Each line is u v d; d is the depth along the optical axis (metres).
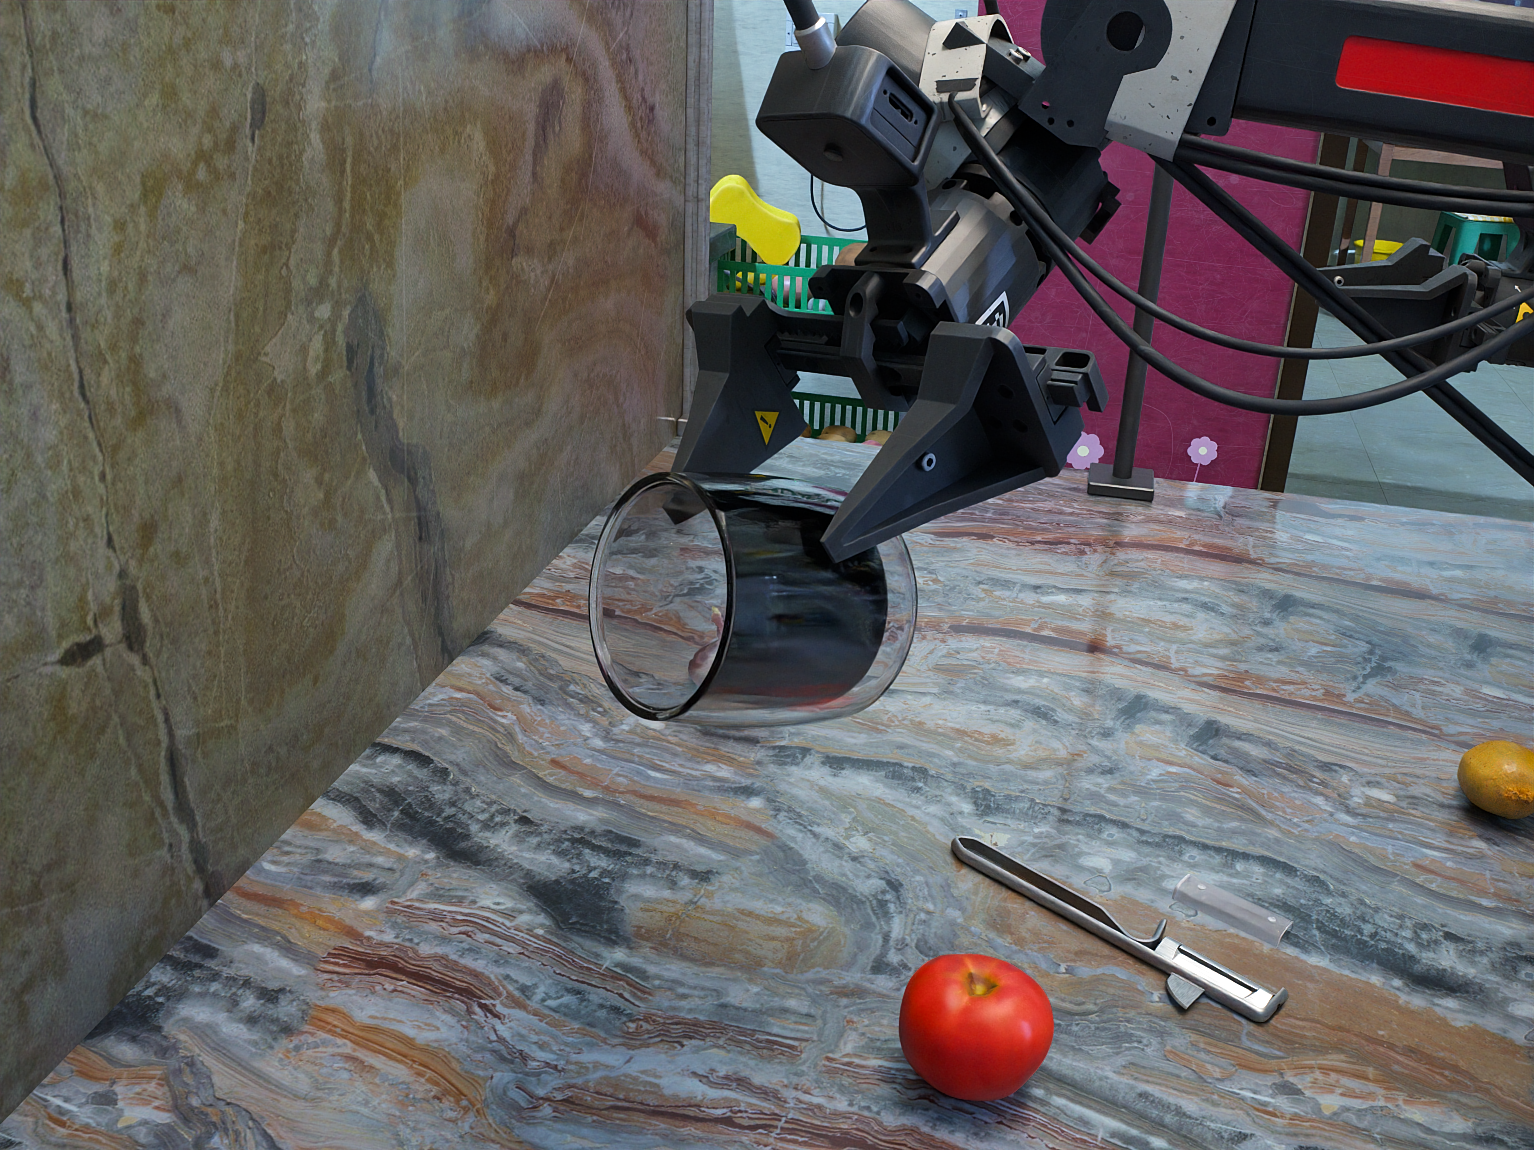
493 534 0.967
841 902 0.707
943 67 0.493
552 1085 0.583
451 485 0.891
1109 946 0.681
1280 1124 0.576
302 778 0.754
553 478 1.066
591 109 1.039
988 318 0.484
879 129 0.437
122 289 0.560
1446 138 0.450
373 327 0.766
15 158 0.492
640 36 1.122
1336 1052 0.616
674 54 1.213
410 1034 0.607
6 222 0.492
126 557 0.585
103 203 0.541
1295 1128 0.574
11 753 0.531
